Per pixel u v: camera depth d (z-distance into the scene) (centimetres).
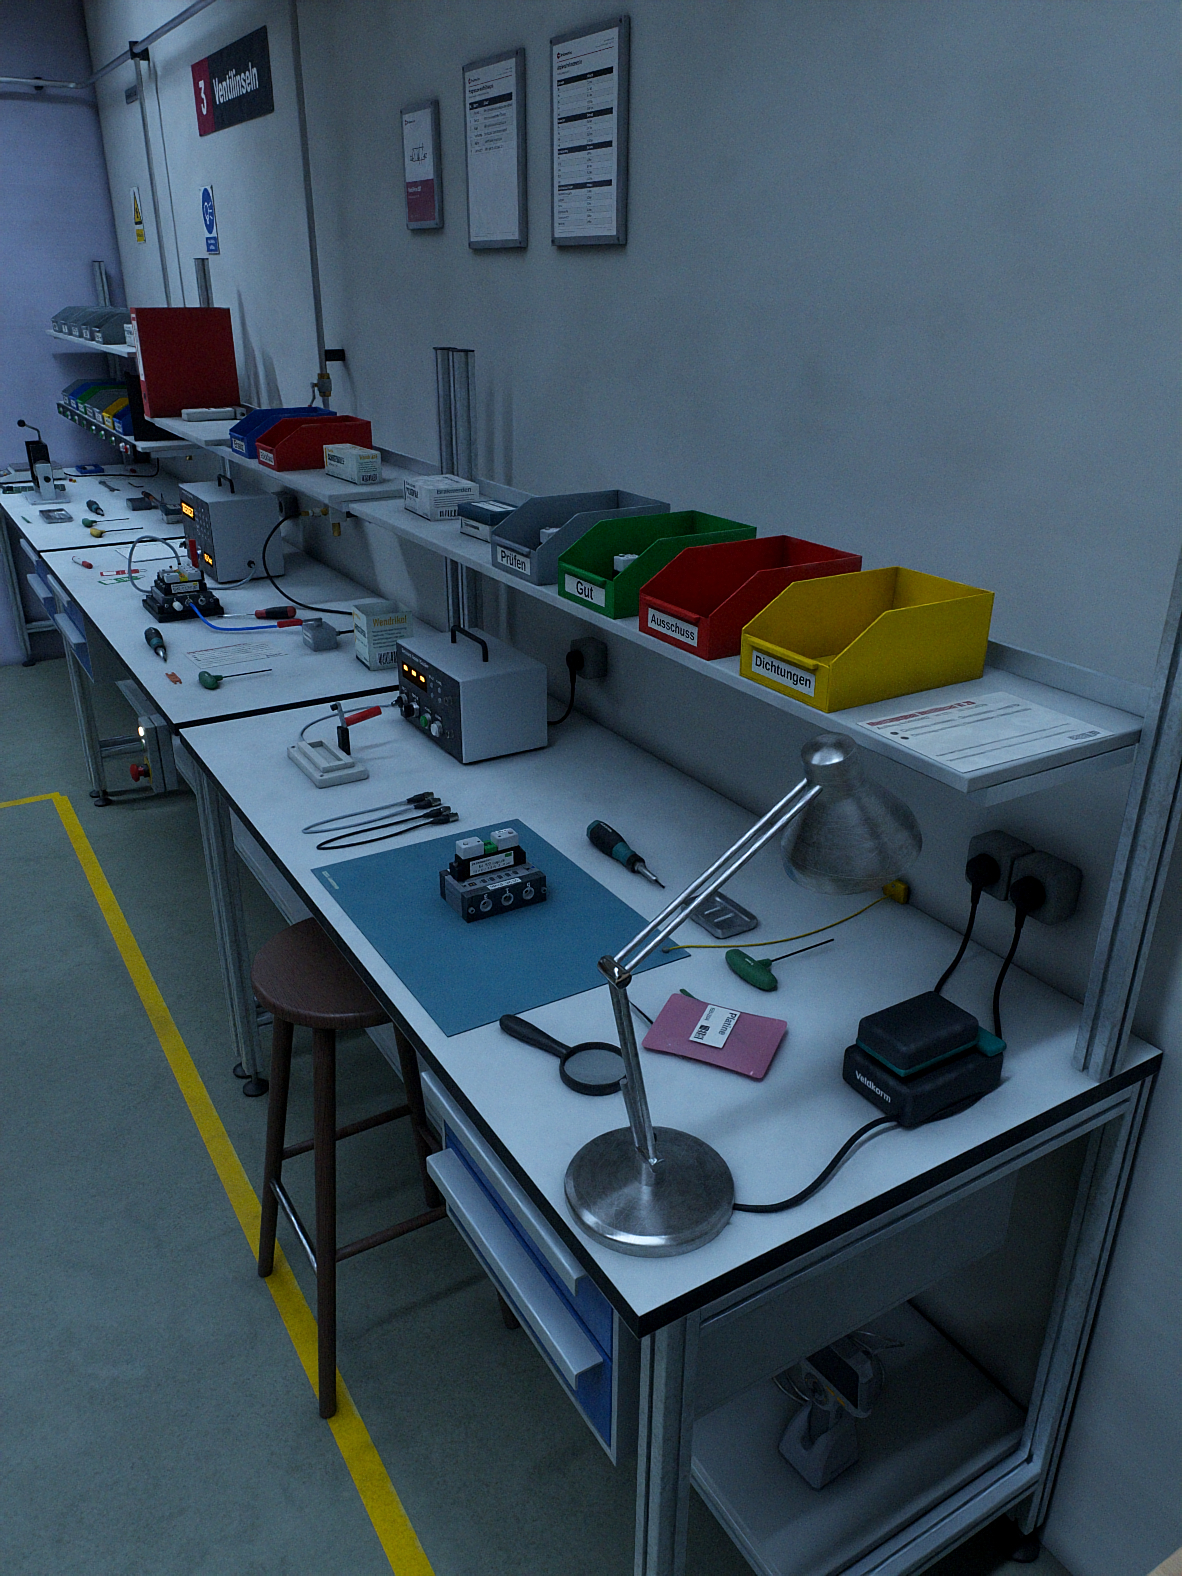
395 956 155.9
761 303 171.3
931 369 147.1
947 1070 126.3
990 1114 127.5
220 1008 300.5
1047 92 126.1
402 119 255.4
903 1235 136.9
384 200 274.7
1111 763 118.2
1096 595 133.6
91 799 419.0
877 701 125.3
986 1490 162.8
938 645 127.3
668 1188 113.9
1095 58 120.8
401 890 172.6
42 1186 241.8
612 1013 144.5
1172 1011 136.4
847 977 152.3
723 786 205.3
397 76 255.9
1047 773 113.0
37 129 493.2
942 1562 172.3
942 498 149.9
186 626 301.3
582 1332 122.5
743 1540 155.8
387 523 215.8
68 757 455.0
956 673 130.5
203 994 306.3
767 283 169.4
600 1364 120.3
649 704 220.6
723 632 138.0
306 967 183.6
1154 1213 144.6
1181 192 116.1
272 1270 221.2
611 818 196.4
